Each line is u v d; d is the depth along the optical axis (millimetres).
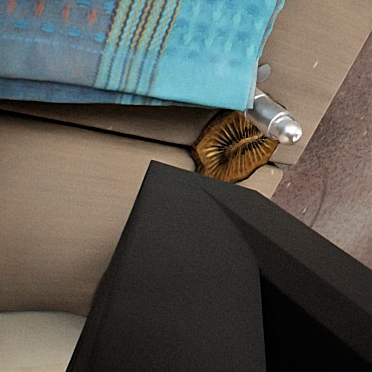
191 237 58
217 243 61
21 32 234
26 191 286
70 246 314
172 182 71
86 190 305
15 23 231
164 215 61
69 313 321
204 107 298
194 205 67
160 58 275
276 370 58
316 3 340
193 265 53
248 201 74
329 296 57
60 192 297
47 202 295
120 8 257
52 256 310
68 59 249
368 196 694
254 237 65
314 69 360
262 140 354
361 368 52
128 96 273
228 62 297
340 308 56
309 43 350
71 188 300
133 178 319
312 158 612
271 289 60
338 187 656
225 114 333
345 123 620
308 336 56
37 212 294
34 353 284
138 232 55
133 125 306
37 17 237
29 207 291
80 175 300
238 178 355
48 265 311
